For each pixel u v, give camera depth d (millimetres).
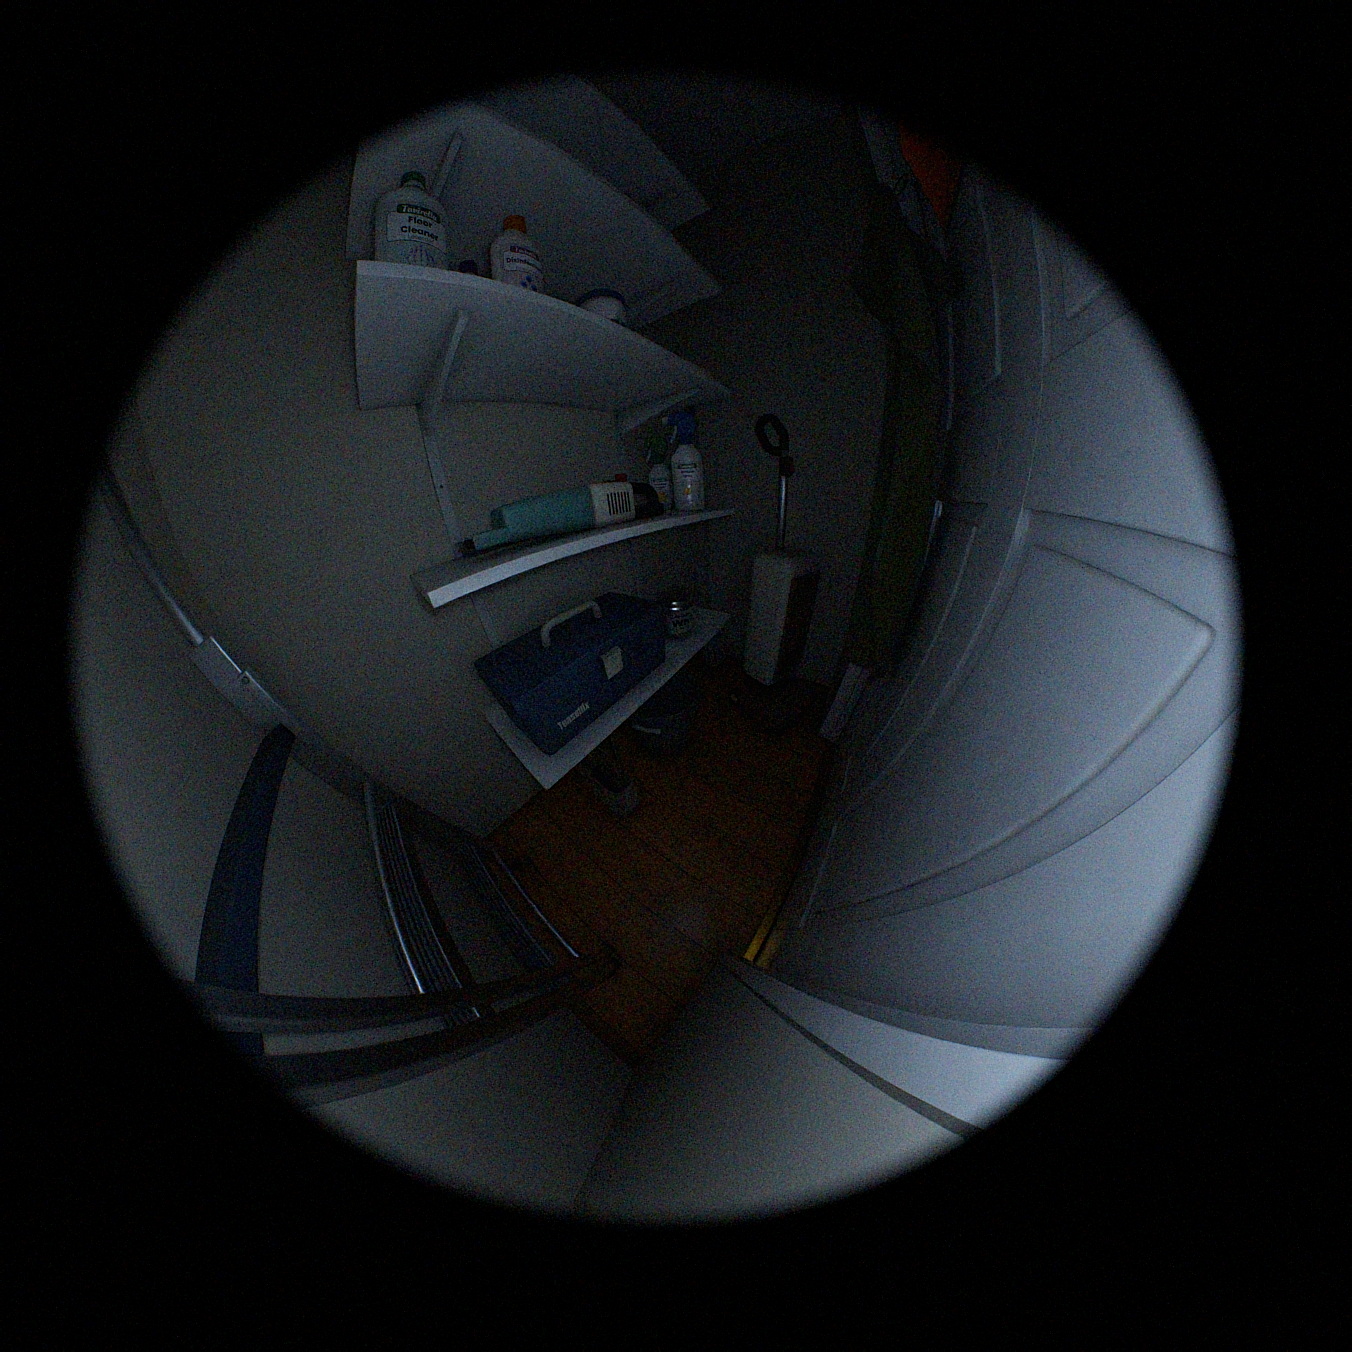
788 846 587
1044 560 90
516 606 606
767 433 771
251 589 167
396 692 415
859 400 530
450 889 395
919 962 73
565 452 568
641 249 225
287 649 232
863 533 748
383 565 347
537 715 396
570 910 493
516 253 123
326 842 184
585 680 464
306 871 122
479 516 468
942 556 302
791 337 520
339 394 177
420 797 480
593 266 259
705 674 1305
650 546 946
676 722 805
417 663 443
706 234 366
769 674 904
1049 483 72
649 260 256
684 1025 213
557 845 652
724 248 388
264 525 162
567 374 350
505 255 120
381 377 172
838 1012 56
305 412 149
